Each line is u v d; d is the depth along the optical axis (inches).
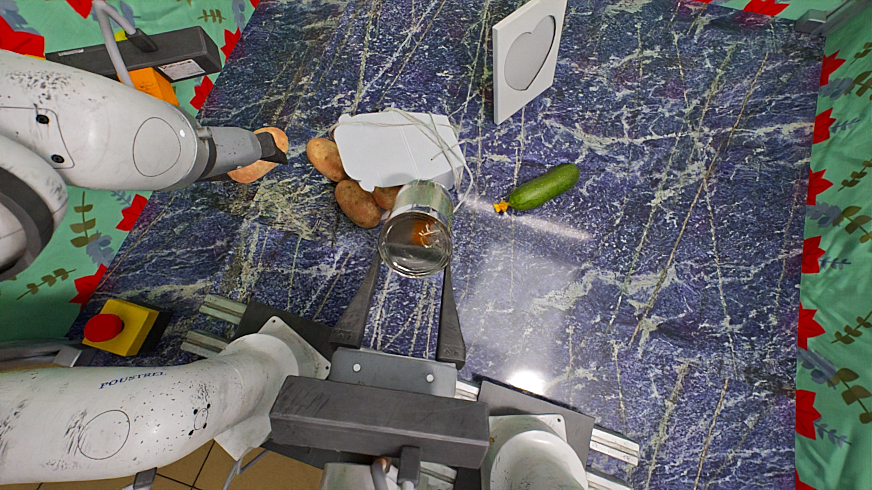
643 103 27.75
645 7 30.03
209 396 12.45
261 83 27.82
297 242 24.67
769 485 21.39
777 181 26.20
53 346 21.42
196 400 11.84
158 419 10.81
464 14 29.70
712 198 25.83
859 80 25.48
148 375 11.71
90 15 19.19
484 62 28.53
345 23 29.33
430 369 11.33
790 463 21.69
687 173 26.30
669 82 28.24
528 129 27.07
